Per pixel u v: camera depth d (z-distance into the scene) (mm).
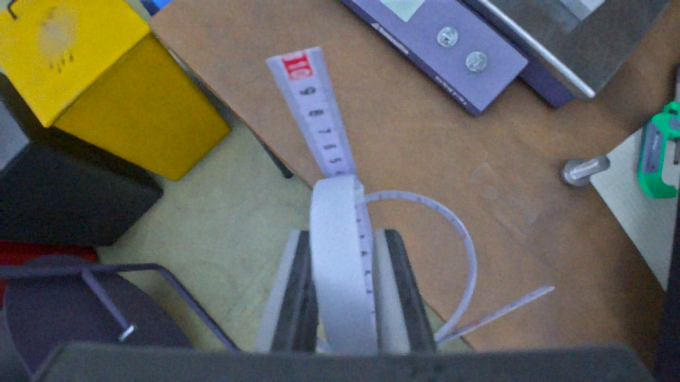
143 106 874
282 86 91
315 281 93
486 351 50
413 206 375
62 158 786
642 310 353
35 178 758
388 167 382
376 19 380
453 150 385
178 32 414
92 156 937
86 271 830
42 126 794
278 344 66
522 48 347
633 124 389
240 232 1270
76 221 993
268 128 391
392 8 372
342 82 400
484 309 356
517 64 344
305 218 1277
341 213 100
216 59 406
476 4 348
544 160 382
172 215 1283
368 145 387
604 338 348
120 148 921
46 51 708
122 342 799
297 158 385
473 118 391
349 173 141
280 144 388
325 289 92
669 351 271
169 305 1227
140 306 988
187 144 1165
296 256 97
